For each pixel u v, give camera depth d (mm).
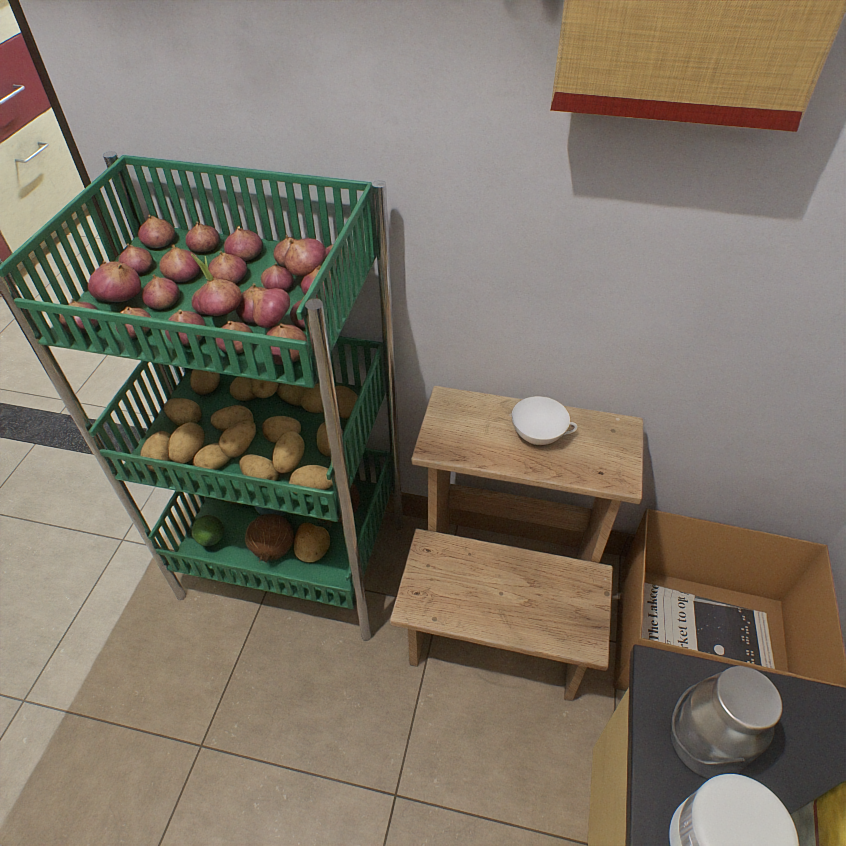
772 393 1177
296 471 1158
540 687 1413
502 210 1038
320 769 1309
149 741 1346
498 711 1381
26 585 1581
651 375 1208
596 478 1157
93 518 1707
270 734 1353
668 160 927
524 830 1237
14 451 1858
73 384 2035
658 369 1195
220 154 1077
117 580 1588
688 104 796
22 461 1834
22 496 1755
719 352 1139
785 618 1494
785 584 1488
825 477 1294
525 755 1324
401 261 1150
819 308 1038
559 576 1309
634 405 1270
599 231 1027
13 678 1433
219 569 1390
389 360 1254
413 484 1613
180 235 1150
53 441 1879
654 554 1533
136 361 2102
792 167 897
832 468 1273
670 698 955
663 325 1125
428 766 1311
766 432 1245
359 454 1234
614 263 1061
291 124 1013
